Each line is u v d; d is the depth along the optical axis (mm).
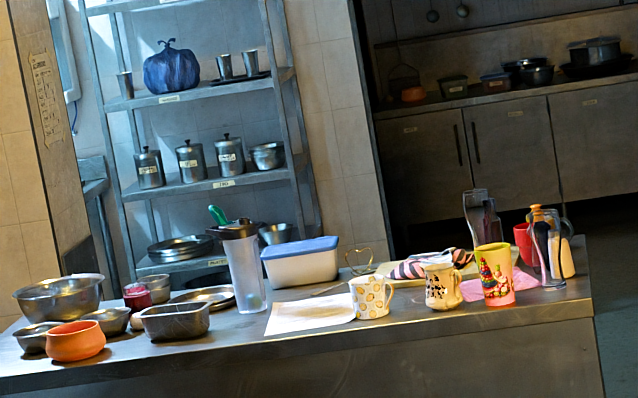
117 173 6990
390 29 9679
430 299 3740
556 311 3647
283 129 6851
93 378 3813
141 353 3828
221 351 3762
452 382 3715
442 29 9641
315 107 7326
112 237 7549
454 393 3719
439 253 4170
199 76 7007
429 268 3777
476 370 3704
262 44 7308
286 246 4337
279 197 7417
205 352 3767
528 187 9037
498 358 3692
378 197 7359
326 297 4065
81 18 6880
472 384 3710
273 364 3761
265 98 7348
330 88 7303
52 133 5658
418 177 9106
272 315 3980
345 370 3742
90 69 7428
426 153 9077
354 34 7272
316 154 7362
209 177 7060
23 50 5495
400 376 3727
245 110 7369
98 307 4302
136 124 7406
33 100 5520
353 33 7247
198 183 6940
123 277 7575
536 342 3675
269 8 7277
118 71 7413
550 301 3656
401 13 9655
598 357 3815
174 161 7451
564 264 3829
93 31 7396
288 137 6855
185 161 6978
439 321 3685
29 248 5552
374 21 9683
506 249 3680
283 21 7219
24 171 5508
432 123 9045
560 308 3645
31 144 5488
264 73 7042
